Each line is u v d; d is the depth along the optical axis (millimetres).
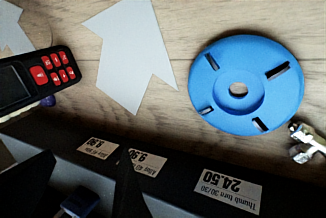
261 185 170
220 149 199
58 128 317
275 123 147
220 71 147
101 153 242
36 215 287
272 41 125
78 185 263
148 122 233
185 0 145
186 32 157
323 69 124
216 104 163
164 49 173
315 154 153
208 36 150
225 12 136
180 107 198
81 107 292
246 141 179
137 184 65
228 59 140
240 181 177
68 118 330
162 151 230
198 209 159
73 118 321
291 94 132
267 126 152
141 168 209
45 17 232
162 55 177
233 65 140
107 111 264
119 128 269
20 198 74
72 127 313
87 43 219
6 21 276
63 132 303
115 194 61
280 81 131
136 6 166
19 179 73
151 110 221
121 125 263
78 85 268
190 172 195
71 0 199
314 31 117
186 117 200
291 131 144
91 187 242
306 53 125
